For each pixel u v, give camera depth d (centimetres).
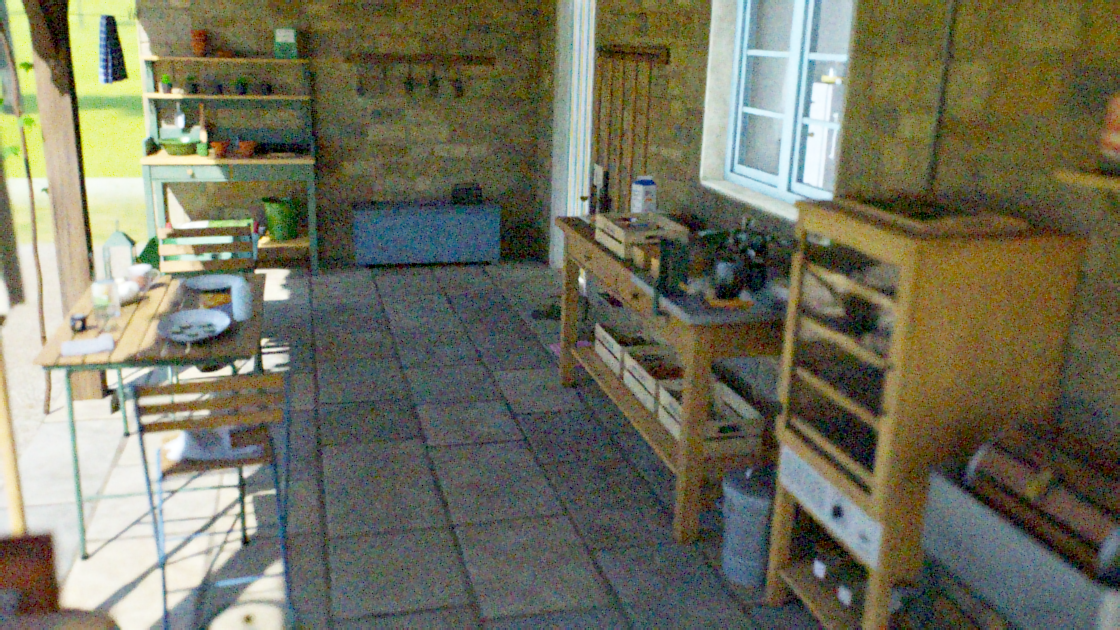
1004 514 210.2
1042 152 254.4
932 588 232.7
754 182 441.0
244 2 704.8
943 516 222.6
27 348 540.2
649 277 371.0
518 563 336.8
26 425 438.8
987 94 274.4
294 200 728.8
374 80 742.2
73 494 376.1
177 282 405.9
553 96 735.5
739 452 374.7
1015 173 264.2
